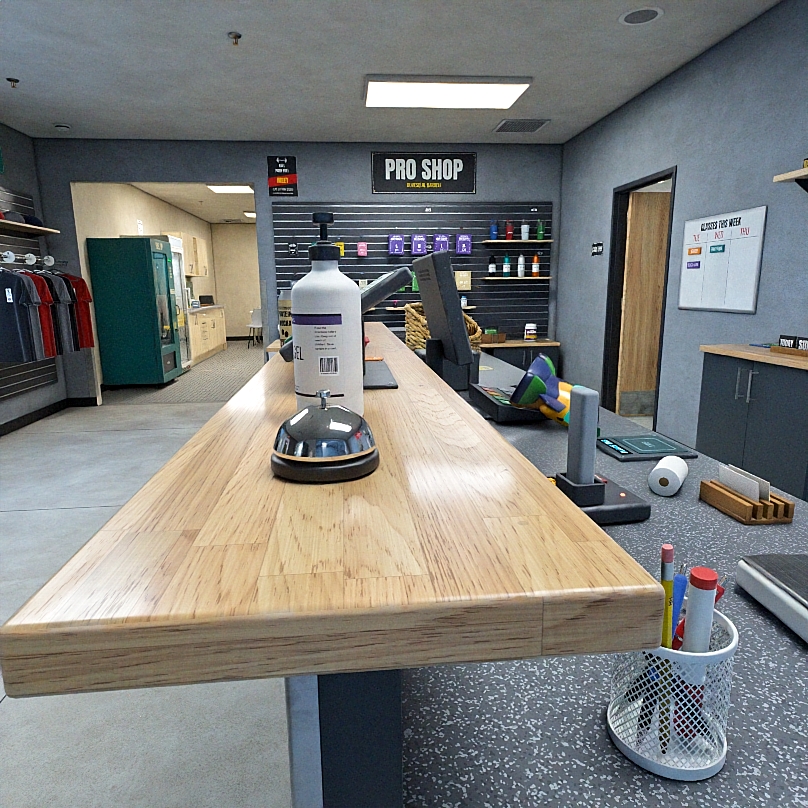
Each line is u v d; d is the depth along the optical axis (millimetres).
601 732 456
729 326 3681
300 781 289
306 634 263
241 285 13854
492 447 515
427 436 556
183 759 1588
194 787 1499
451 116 5225
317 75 4174
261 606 264
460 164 6242
